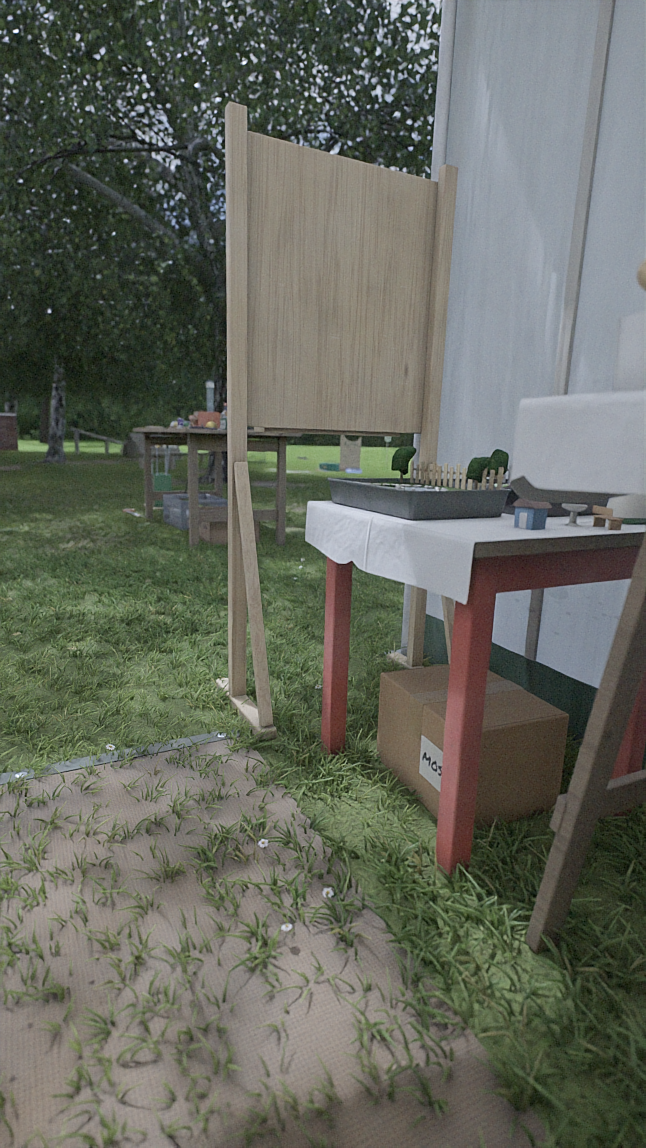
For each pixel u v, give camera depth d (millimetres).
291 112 3874
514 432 1555
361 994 785
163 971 810
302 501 6878
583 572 992
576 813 770
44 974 801
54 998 769
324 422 1574
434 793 1151
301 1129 634
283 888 963
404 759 1249
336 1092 669
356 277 1531
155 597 2645
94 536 4134
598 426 638
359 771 1308
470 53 1603
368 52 8540
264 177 1384
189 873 989
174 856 1027
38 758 1323
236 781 1251
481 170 1587
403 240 1567
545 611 1509
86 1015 748
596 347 1324
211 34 4240
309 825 1118
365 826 1123
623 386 681
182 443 4890
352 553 1098
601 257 1301
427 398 1674
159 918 897
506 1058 715
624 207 1247
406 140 7051
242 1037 725
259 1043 719
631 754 1137
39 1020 741
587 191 1314
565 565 970
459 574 853
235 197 1336
